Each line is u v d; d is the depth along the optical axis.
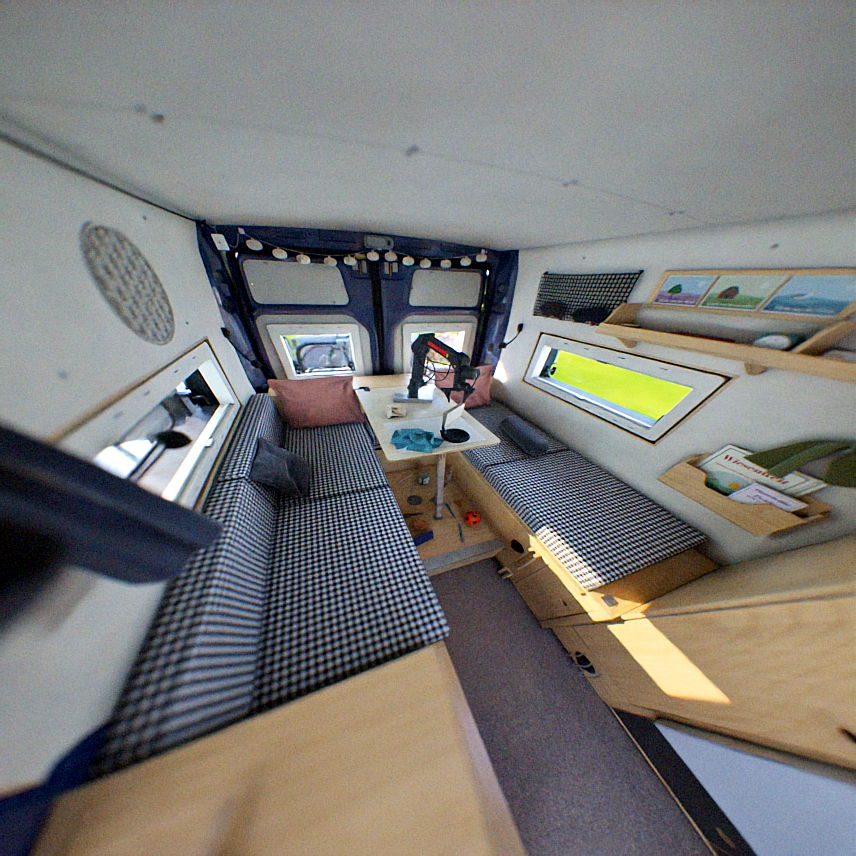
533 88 0.275
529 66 0.247
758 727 0.545
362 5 0.195
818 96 0.266
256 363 1.339
